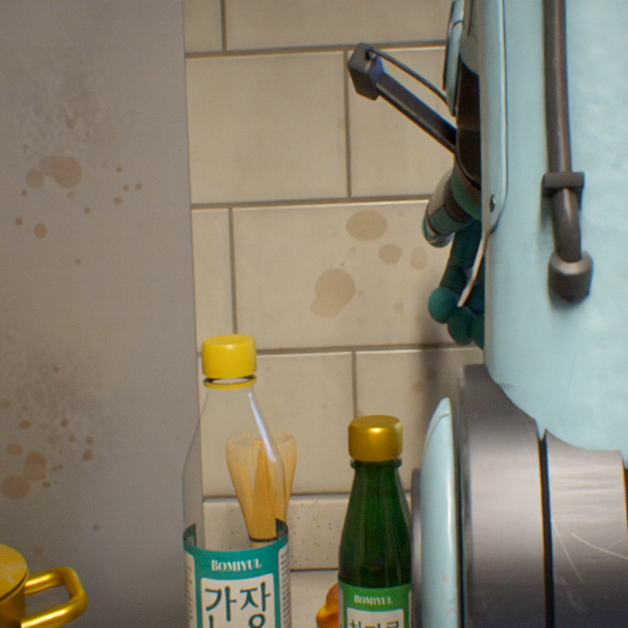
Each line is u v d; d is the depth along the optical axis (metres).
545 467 0.420
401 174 1.250
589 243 0.430
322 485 1.288
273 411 1.282
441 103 1.241
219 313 1.273
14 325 1.283
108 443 1.292
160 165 1.258
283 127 1.250
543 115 0.438
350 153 1.250
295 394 1.279
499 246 0.448
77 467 1.296
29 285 1.277
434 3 1.230
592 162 0.432
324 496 1.286
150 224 1.265
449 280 1.135
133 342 1.279
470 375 0.450
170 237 1.266
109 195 1.264
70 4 1.245
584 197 0.432
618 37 0.436
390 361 1.271
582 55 0.436
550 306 0.431
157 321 1.276
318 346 1.273
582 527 0.410
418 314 1.265
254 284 1.268
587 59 0.436
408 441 1.279
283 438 1.285
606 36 0.436
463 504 0.418
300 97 1.246
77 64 1.251
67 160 1.262
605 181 0.431
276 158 1.254
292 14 1.237
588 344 0.425
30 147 1.262
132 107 1.253
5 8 1.248
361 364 1.273
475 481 0.418
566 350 0.427
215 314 1.273
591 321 0.426
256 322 1.273
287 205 1.258
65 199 1.266
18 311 1.281
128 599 1.309
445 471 0.431
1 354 1.287
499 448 0.423
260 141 1.252
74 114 1.256
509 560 0.409
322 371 1.275
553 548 0.409
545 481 0.418
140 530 1.301
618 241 0.429
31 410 1.292
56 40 1.249
